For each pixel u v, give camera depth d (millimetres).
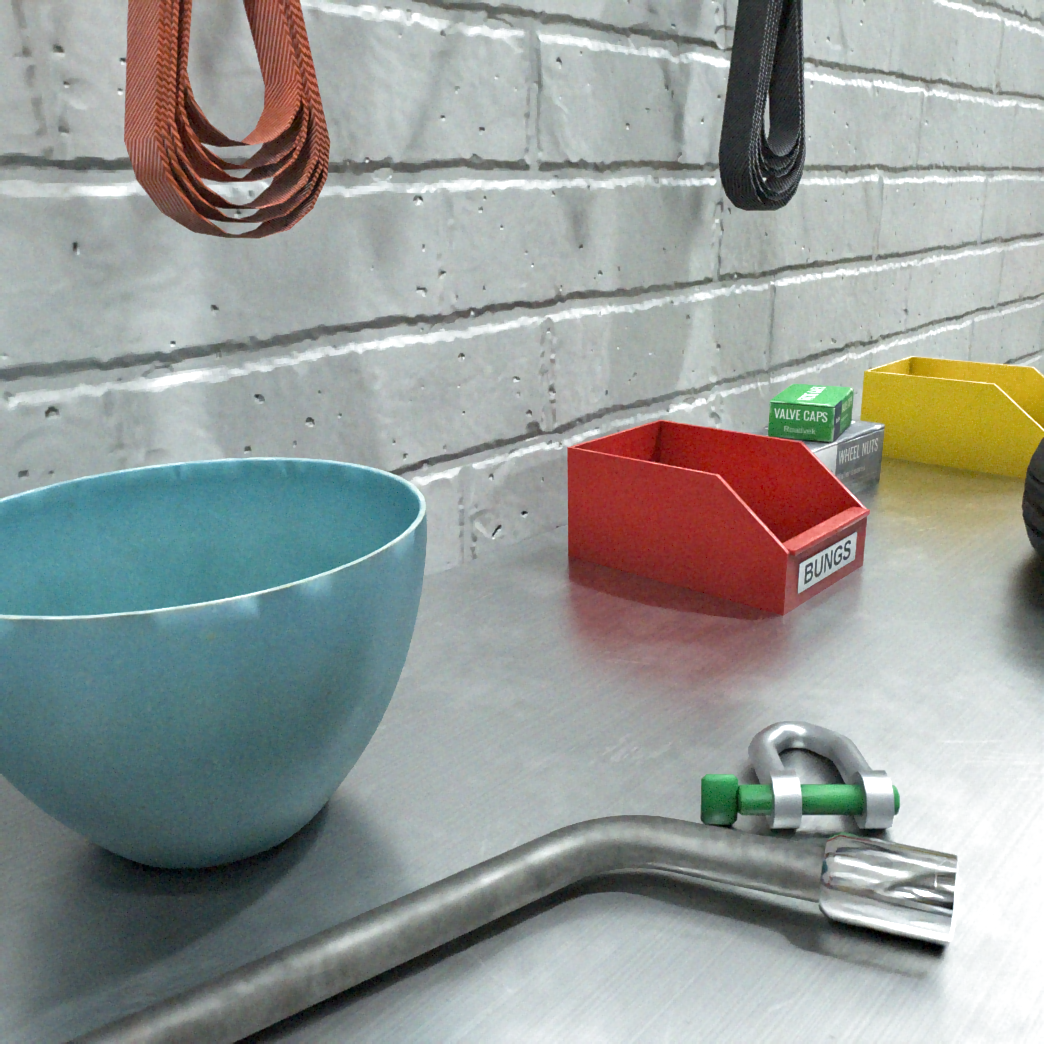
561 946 331
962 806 401
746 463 692
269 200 459
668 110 753
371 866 372
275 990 292
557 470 738
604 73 692
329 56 529
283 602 305
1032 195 1401
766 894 354
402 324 601
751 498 697
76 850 385
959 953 325
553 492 739
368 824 397
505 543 710
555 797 412
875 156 1021
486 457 678
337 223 553
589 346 737
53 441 461
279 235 527
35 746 310
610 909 348
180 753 312
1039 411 916
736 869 344
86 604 436
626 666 524
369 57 547
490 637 562
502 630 570
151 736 306
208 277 502
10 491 451
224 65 487
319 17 520
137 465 493
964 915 341
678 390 836
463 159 612
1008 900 348
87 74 441
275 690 315
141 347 483
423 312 612
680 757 440
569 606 601
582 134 687
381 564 333
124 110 456
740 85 729
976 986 311
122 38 449
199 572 461
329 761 353
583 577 646
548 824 395
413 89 574
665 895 354
